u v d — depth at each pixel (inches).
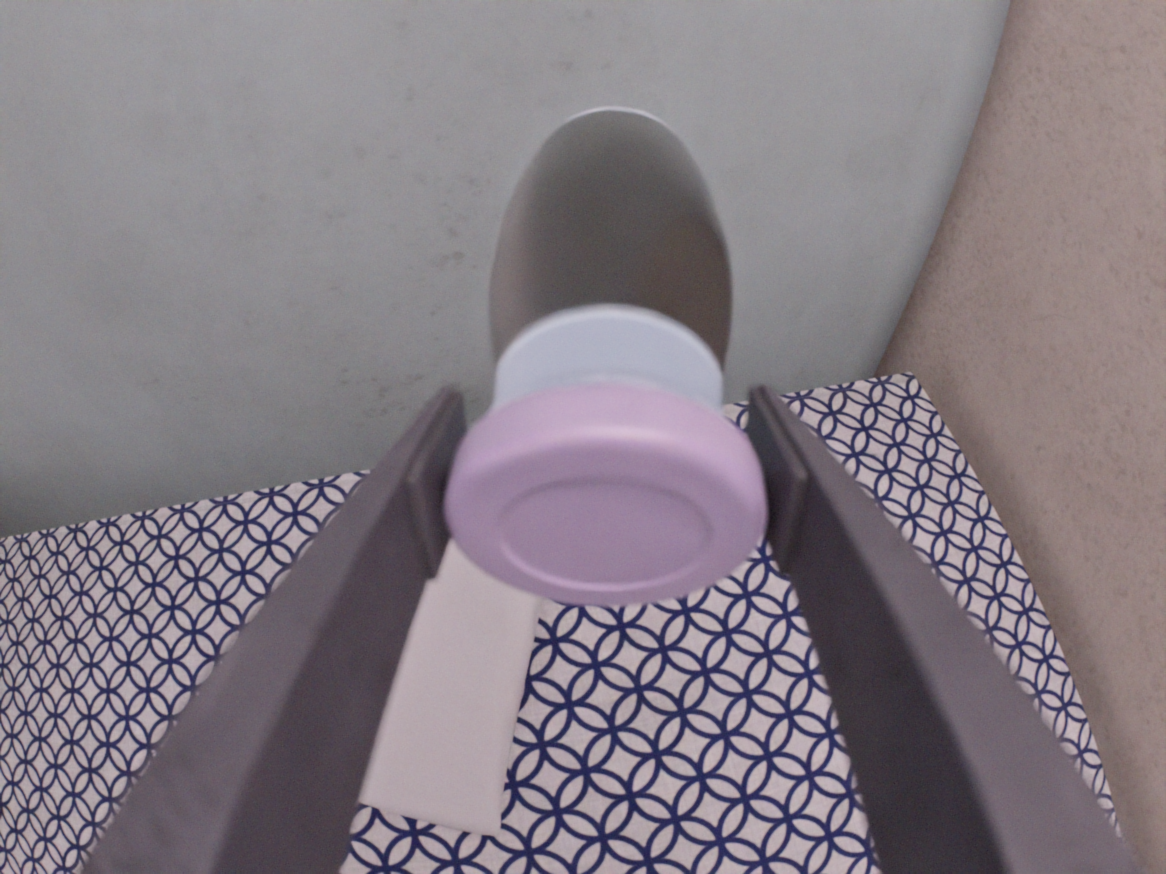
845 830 13.77
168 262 15.80
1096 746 13.99
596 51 14.52
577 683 16.73
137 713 14.97
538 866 13.50
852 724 2.40
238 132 13.52
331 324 19.76
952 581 18.34
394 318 20.31
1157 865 10.16
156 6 9.69
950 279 22.32
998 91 16.27
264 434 22.98
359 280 18.70
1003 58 15.32
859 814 14.02
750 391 4.28
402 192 16.67
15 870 9.85
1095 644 16.09
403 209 17.13
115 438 20.60
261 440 23.20
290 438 23.57
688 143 17.48
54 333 15.85
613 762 15.34
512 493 3.43
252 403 21.51
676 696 16.48
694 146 17.61
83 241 13.92
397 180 16.31
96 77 10.35
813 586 3.11
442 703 14.78
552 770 15.18
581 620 17.89
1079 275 15.37
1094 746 14.00
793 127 17.56
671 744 15.63
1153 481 13.40
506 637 15.40
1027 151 16.03
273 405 21.90
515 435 3.20
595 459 3.17
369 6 11.98
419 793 13.72
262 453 23.81
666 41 14.60
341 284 18.62
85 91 10.48
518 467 3.25
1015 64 14.90
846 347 27.35
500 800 13.82
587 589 4.29
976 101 17.26
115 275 15.33
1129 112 10.98
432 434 3.76
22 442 18.81
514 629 15.51
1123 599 14.80
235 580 18.21
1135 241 12.54
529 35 13.76
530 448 3.15
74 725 14.20
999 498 21.52
